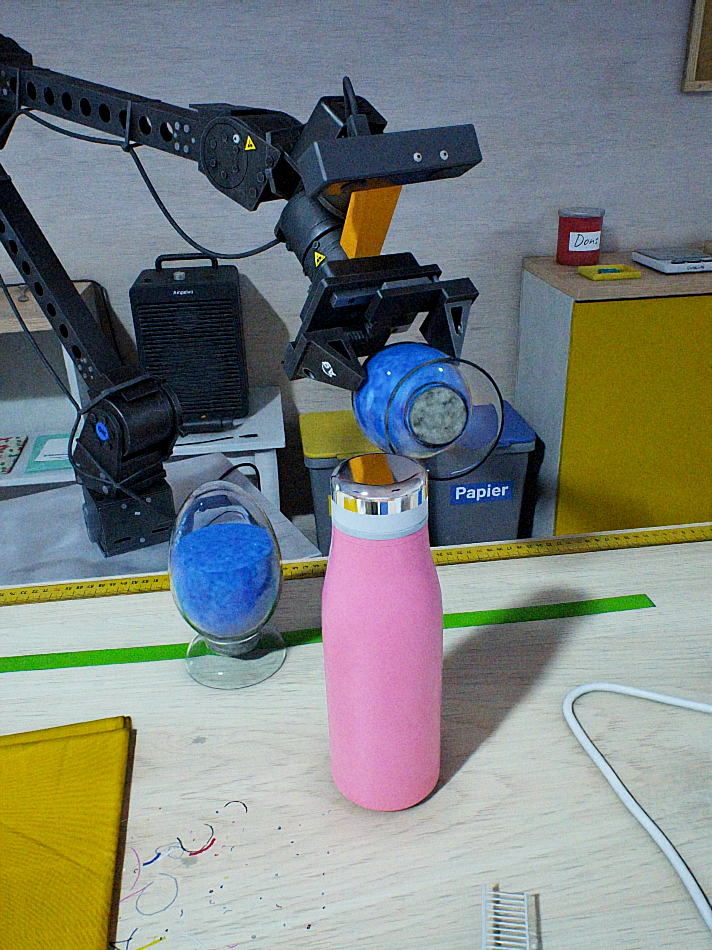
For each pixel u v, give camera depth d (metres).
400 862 0.461
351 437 2.054
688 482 2.091
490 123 2.040
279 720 0.570
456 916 0.429
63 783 0.516
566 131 2.071
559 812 0.489
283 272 2.133
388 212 0.560
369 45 1.931
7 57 0.794
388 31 1.924
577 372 1.921
